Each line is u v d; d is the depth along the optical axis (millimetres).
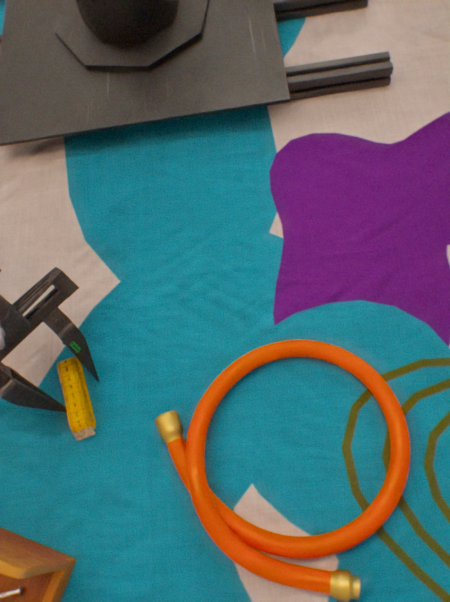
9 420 551
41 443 538
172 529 492
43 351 578
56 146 691
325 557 470
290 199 620
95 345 574
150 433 530
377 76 653
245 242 604
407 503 480
